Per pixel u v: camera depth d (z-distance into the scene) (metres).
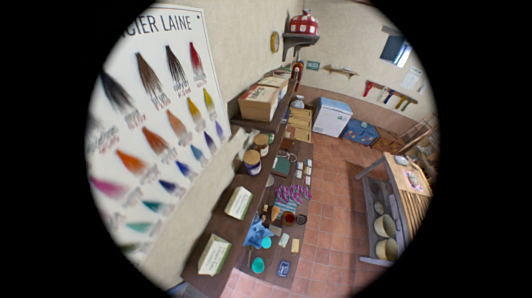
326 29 1.439
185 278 0.249
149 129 0.146
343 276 0.779
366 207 1.360
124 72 0.085
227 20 0.222
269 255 0.589
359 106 2.214
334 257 0.966
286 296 0.712
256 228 0.665
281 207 0.826
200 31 0.164
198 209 0.345
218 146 0.370
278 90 0.416
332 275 0.816
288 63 1.303
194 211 0.324
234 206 0.419
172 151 0.203
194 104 0.222
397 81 1.419
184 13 0.117
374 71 1.559
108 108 0.080
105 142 0.084
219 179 0.454
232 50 0.296
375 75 1.598
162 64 0.131
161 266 0.183
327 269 0.879
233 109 0.419
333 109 2.013
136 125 0.123
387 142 1.951
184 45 0.151
